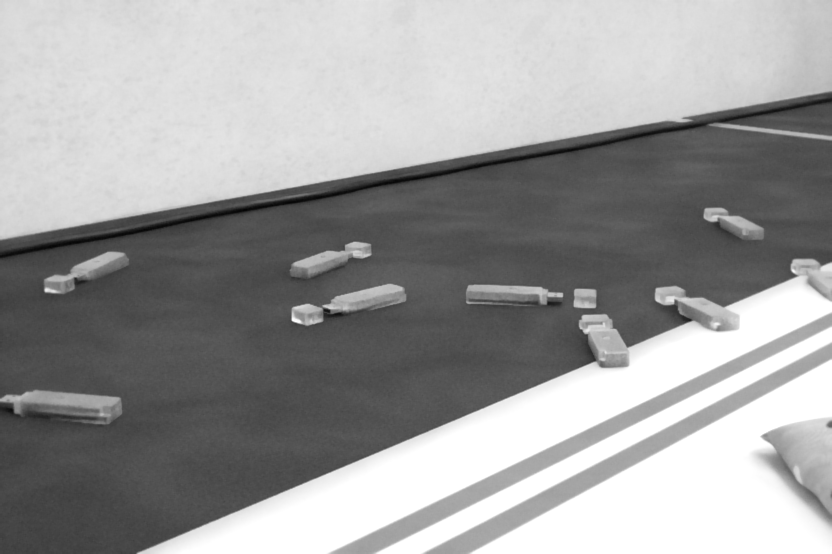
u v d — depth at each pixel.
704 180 1.107
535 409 0.586
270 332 0.699
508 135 1.305
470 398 0.603
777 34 1.630
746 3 1.568
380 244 0.888
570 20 1.342
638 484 0.508
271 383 0.622
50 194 0.958
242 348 0.673
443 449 0.541
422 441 0.550
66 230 0.926
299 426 0.570
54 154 0.955
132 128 0.997
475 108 1.264
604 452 0.539
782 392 0.607
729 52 1.561
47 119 0.946
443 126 1.237
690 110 1.524
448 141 1.246
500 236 0.911
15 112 0.927
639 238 0.906
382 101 1.176
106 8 0.964
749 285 0.790
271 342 0.683
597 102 1.397
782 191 1.063
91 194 0.982
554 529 0.471
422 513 0.483
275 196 1.005
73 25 0.948
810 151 1.245
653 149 1.255
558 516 0.481
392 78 1.180
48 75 0.940
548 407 0.588
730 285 0.790
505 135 1.302
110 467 0.527
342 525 0.474
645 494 0.499
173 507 0.491
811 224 0.948
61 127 0.955
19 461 0.533
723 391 0.608
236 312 0.734
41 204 0.954
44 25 0.932
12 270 0.821
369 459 0.531
